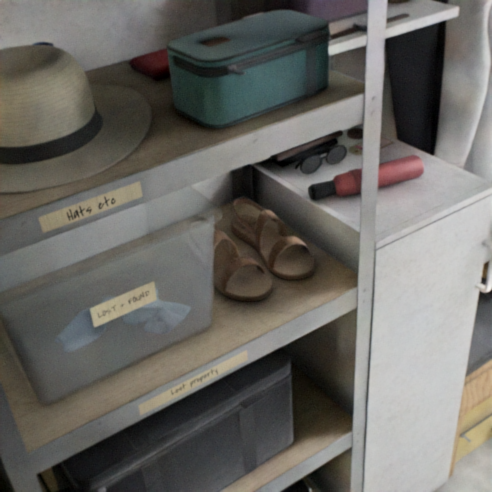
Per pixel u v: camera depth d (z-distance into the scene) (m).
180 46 0.993
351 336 1.480
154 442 1.218
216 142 0.957
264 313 1.242
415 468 1.816
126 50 1.288
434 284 1.459
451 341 1.613
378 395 1.538
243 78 0.973
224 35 1.021
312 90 1.062
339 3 1.300
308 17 1.065
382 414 1.587
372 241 1.240
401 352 1.509
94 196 0.879
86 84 0.969
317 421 1.545
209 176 0.969
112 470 1.186
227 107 0.979
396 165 1.410
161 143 0.968
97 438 1.079
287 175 1.524
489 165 1.594
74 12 1.202
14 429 0.974
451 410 1.780
